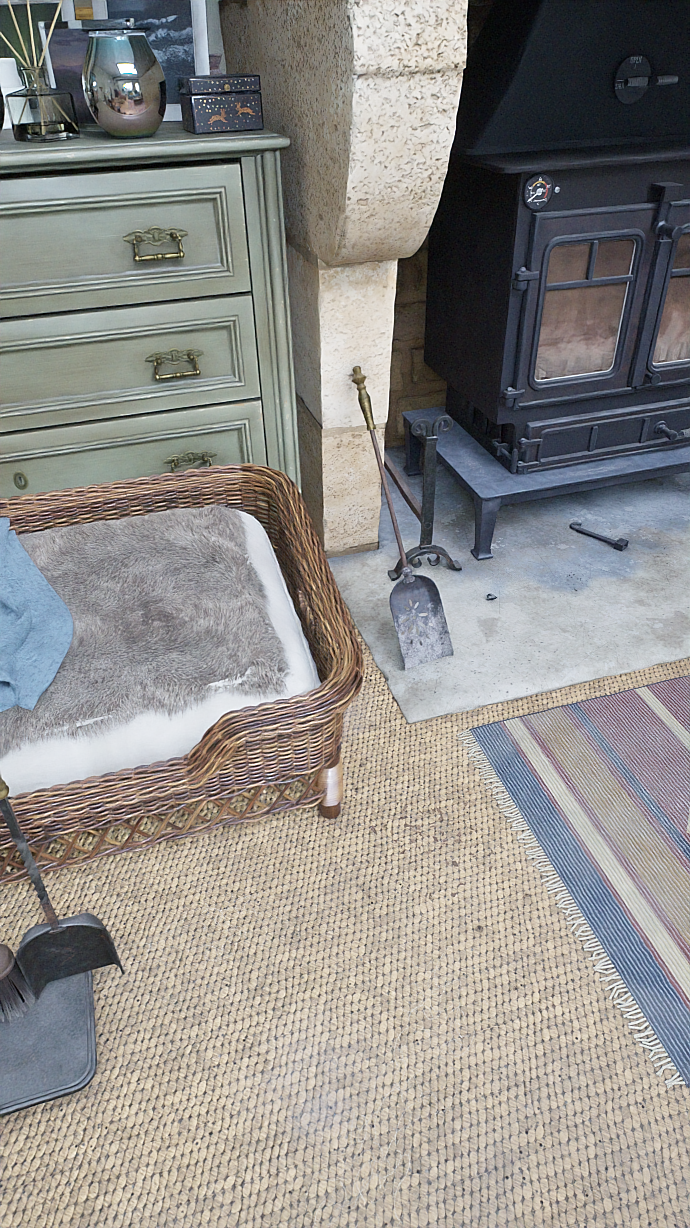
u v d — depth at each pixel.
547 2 1.585
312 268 1.474
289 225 1.553
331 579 1.347
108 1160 0.970
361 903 1.245
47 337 1.395
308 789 1.292
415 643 1.671
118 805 1.138
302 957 1.175
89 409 1.491
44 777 1.162
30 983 1.033
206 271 1.408
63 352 1.423
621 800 1.389
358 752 1.504
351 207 1.200
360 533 1.984
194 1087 1.034
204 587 1.331
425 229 1.291
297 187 1.432
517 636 1.744
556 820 1.358
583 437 1.941
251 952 1.184
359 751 1.506
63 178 1.273
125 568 1.361
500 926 1.207
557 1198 0.927
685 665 1.680
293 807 1.310
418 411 2.294
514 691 1.611
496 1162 0.957
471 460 2.028
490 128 1.645
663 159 1.579
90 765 1.177
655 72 1.697
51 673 1.223
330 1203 0.928
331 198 1.255
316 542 1.396
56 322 1.391
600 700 1.594
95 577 1.350
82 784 1.125
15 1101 1.003
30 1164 0.969
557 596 1.862
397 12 1.004
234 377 1.538
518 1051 1.060
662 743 1.496
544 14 1.592
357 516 1.935
